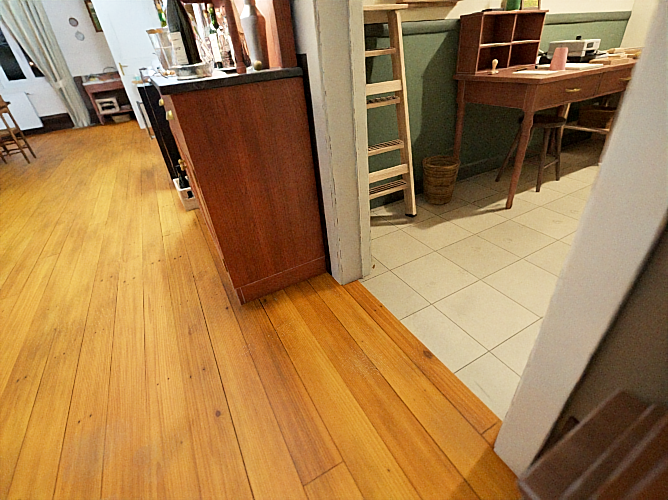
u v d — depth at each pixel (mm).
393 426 949
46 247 2127
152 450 944
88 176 3494
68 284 1729
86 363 1248
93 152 4520
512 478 809
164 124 2581
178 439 967
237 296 1467
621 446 410
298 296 1488
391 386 1061
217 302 1499
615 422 449
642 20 2561
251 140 1160
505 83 1783
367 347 1206
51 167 4006
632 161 399
